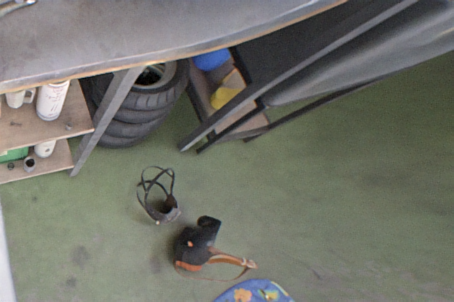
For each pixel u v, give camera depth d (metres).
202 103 1.429
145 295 1.339
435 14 0.890
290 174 1.478
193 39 0.663
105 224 1.422
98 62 0.648
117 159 1.504
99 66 0.662
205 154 1.509
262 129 1.403
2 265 0.163
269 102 1.114
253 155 1.506
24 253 1.389
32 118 1.053
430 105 1.542
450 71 1.575
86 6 0.688
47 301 1.336
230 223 1.418
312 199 1.446
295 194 1.452
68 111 1.059
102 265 1.374
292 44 1.040
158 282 1.353
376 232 1.409
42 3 0.690
